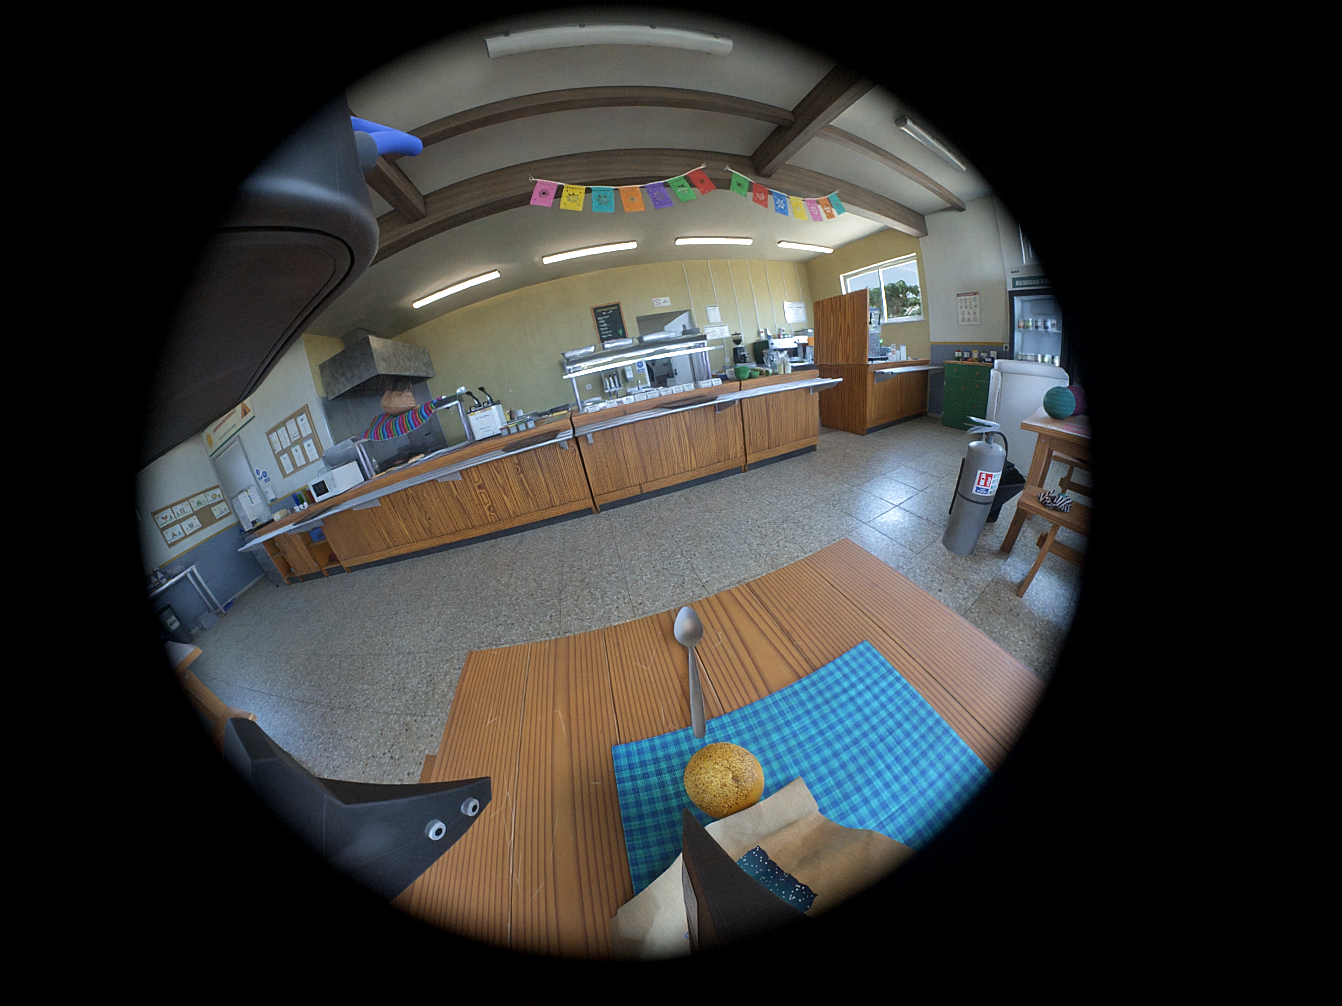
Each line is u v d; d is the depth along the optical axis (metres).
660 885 0.078
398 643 1.277
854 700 0.185
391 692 0.943
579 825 0.149
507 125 0.831
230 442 1.941
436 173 1.011
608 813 0.158
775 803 0.113
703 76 0.596
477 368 3.897
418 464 2.063
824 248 2.995
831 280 3.473
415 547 2.263
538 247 2.520
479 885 0.087
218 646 1.042
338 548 2.147
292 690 0.839
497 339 3.793
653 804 0.159
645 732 0.235
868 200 1.422
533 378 4.095
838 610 0.299
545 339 3.911
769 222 2.434
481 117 0.675
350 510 2.043
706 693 0.262
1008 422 0.986
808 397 2.308
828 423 3.162
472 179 1.181
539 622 1.347
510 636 1.277
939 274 1.687
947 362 1.894
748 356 4.410
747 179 1.354
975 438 1.690
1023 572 0.505
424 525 2.216
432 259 2.005
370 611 1.603
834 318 2.494
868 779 0.112
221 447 1.942
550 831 0.143
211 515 1.868
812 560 0.404
